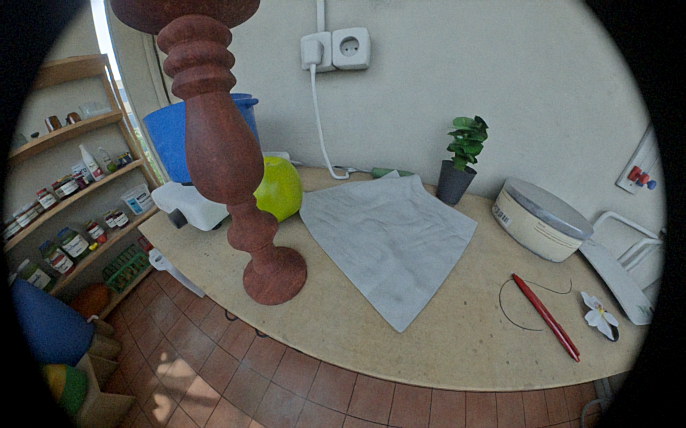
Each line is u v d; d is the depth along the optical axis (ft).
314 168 1.385
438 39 0.560
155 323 2.135
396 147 1.108
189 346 1.984
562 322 0.258
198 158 0.200
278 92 1.090
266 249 0.419
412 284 0.497
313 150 1.355
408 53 0.678
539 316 0.311
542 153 0.644
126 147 2.387
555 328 0.244
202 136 0.189
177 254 0.595
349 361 0.332
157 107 2.127
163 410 1.019
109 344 1.251
